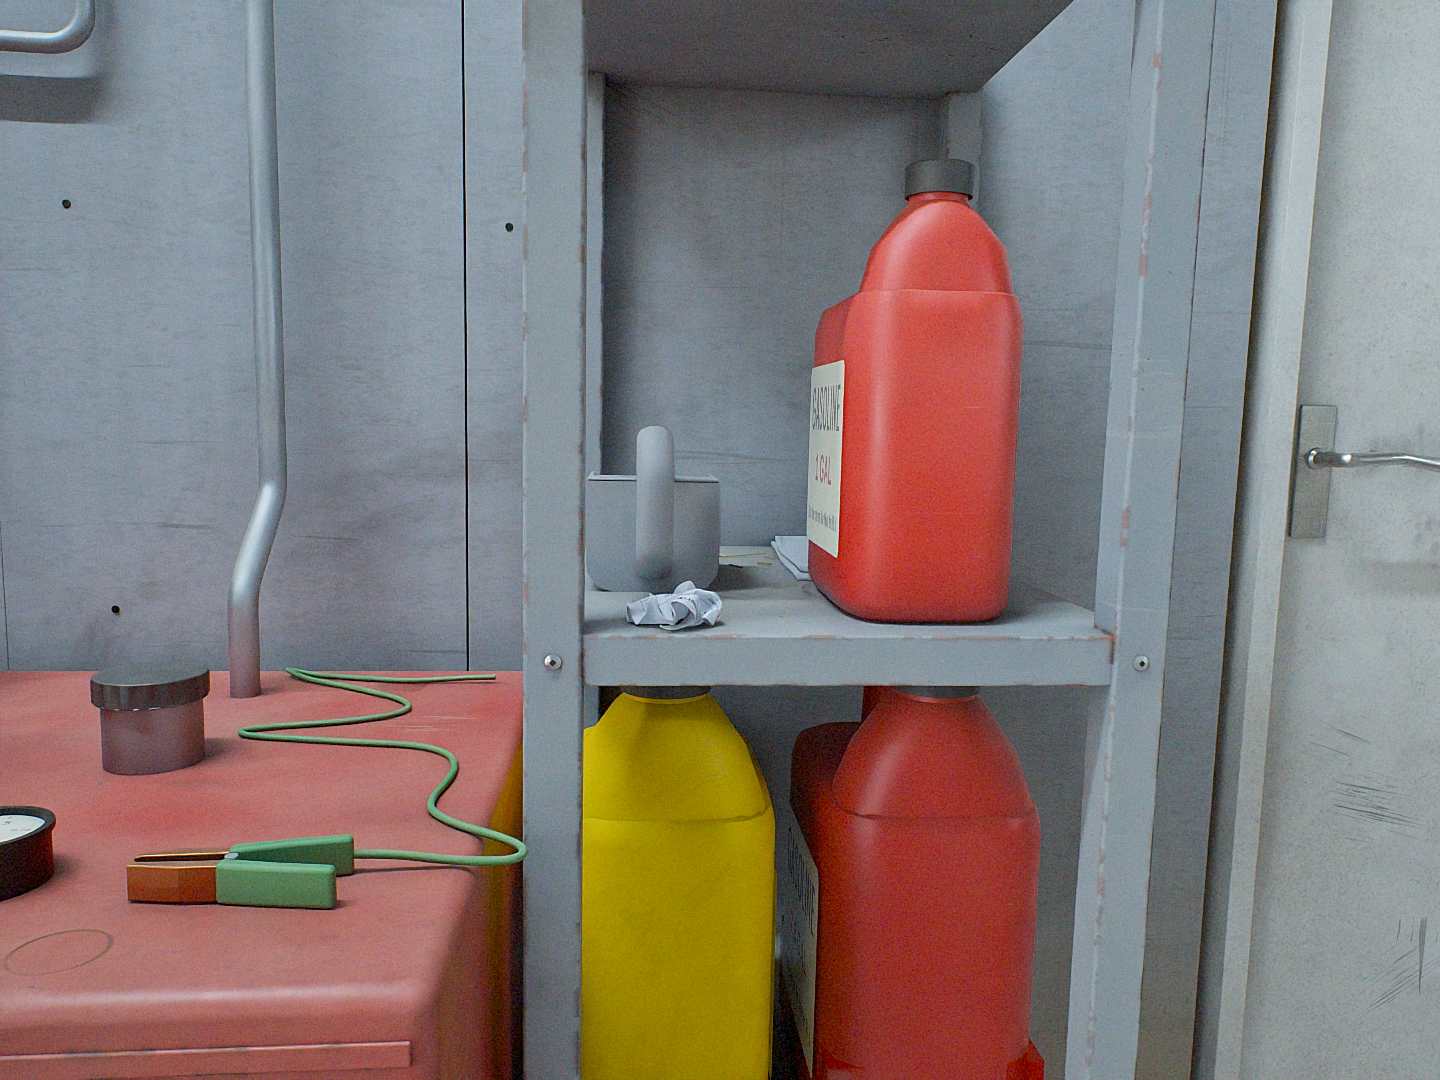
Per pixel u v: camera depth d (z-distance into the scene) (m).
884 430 0.672
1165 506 0.659
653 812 0.739
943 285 0.668
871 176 1.069
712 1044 0.758
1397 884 1.292
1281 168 1.123
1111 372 0.677
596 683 0.642
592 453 1.042
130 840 0.619
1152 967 1.206
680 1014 0.752
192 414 1.036
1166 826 1.186
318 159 1.018
